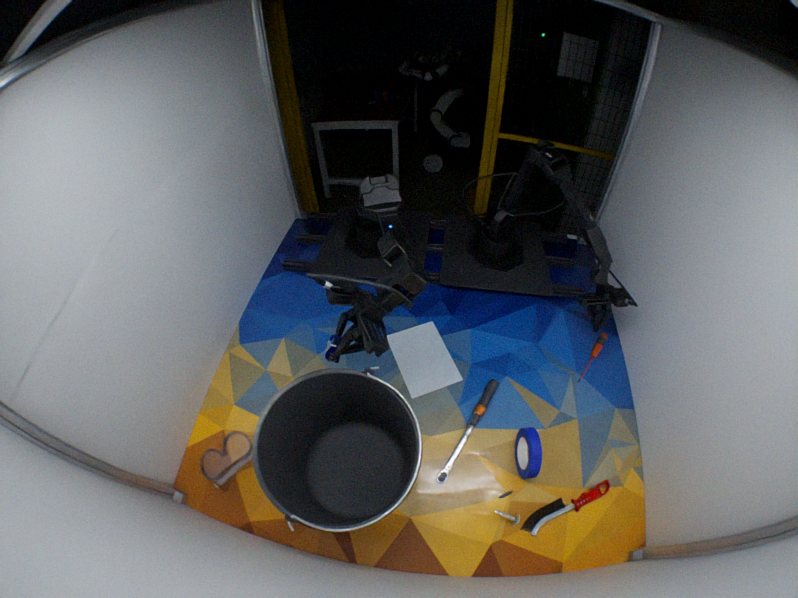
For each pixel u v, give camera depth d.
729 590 0.103
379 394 0.607
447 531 0.598
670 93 0.584
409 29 5.163
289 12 2.931
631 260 0.879
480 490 0.659
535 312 0.995
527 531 0.582
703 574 0.192
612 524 0.558
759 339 0.347
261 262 1.096
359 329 0.574
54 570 0.053
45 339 0.309
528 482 0.662
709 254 0.514
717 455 0.390
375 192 0.763
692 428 0.494
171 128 0.558
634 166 0.842
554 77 2.075
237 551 0.362
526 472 0.617
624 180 0.915
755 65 0.254
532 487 0.652
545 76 2.321
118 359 0.492
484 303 1.022
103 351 0.451
